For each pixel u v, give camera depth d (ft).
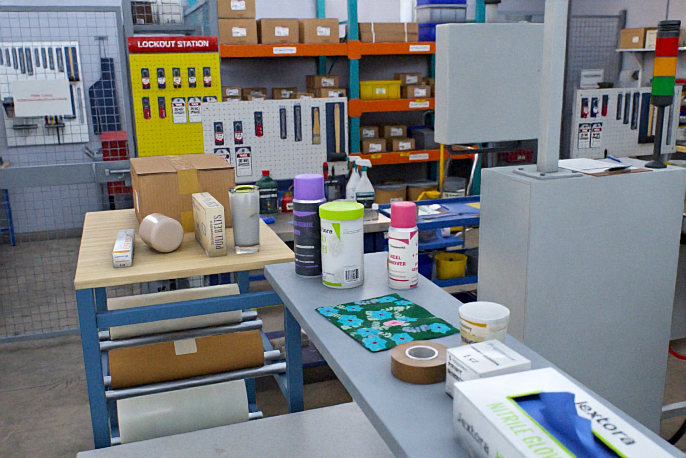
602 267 7.324
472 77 7.865
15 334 14.243
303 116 11.744
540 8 25.634
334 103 11.868
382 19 23.776
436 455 2.391
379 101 20.668
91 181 13.226
